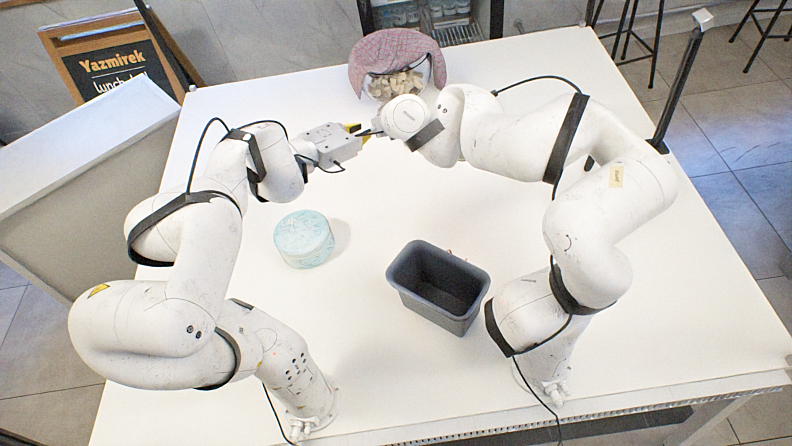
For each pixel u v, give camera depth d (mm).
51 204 1676
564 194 573
